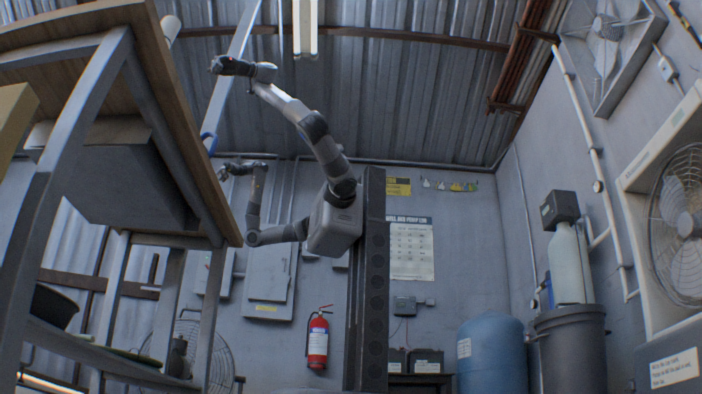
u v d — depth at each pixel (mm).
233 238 1666
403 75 3342
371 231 1721
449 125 3659
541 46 2699
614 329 1827
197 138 1121
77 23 713
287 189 3814
